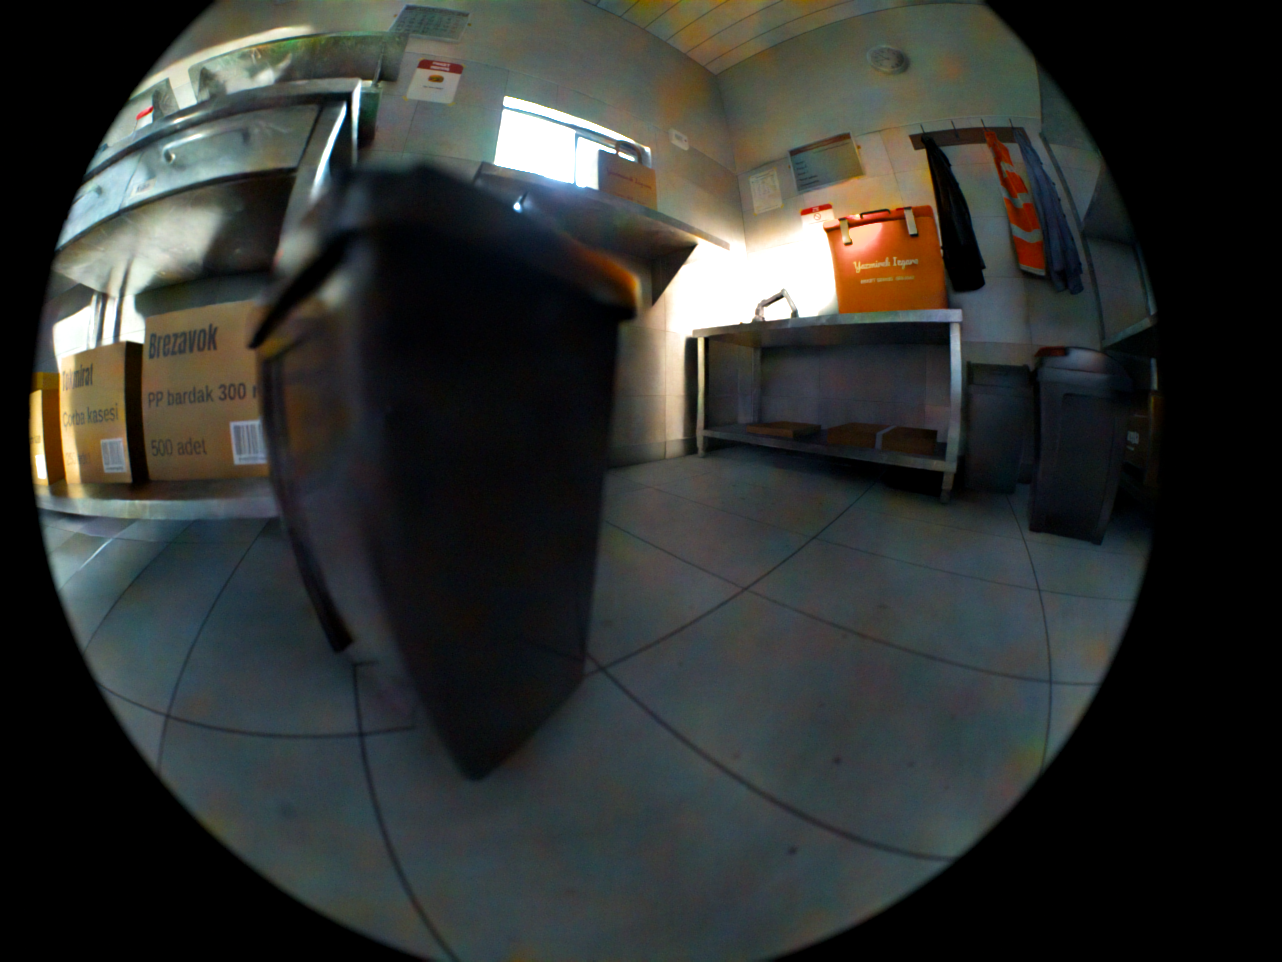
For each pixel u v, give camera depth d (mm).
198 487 315
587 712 297
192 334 324
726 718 271
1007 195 514
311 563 292
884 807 85
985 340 866
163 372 286
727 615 469
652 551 713
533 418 220
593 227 1156
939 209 844
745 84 1621
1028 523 423
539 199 934
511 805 167
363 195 100
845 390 1534
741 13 1063
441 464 160
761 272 1889
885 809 82
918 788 81
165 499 230
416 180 107
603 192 960
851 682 272
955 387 713
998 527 493
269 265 611
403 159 884
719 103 1809
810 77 1216
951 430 732
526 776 204
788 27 1062
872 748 164
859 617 392
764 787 169
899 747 146
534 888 78
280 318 191
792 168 1541
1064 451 309
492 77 983
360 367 122
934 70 518
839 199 1374
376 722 229
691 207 1657
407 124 856
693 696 313
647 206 1167
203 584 312
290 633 316
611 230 1182
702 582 576
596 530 319
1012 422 652
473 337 168
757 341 1661
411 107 844
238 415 402
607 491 1155
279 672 236
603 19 1212
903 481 1043
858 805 104
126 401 213
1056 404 332
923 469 1172
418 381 143
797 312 1611
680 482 1251
